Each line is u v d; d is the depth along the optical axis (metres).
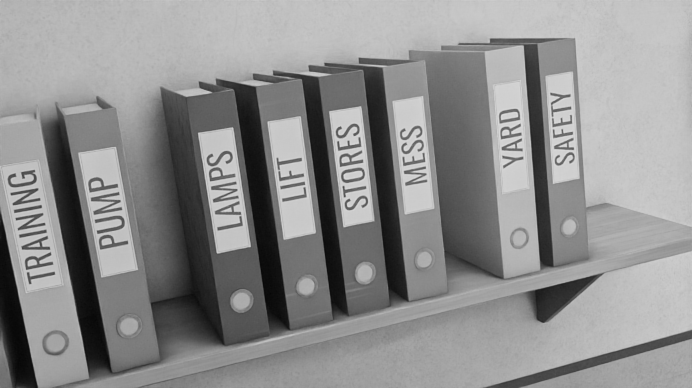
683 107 1.623
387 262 1.266
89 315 1.328
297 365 1.454
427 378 1.539
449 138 1.339
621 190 1.608
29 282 1.043
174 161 1.296
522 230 1.254
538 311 1.584
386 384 1.514
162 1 1.288
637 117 1.594
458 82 1.277
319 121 1.152
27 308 1.048
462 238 1.361
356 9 1.387
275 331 1.167
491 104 1.206
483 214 1.280
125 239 1.073
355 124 1.145
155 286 1.354
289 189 1.131
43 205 1.034
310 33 1.369
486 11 1.461
